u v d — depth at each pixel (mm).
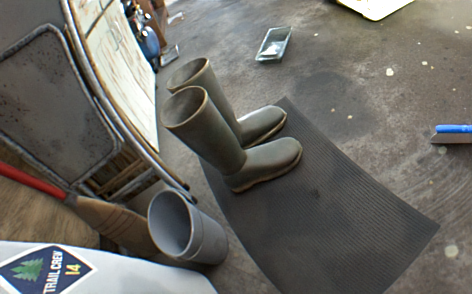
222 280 226
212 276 221
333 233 450
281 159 572
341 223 477
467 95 880
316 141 699
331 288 312
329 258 387
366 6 1333
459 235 447
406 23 1355
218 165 429
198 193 453
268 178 548
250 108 798
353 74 990
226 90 867
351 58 1083
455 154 666
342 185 575
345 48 1150
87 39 202
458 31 1280
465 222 478
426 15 1438
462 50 1131
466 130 650
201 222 294
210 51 1108
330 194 547
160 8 1416
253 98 844
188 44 1164
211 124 387
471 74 982
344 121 779
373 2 1284
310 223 466
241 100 828
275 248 382
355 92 900
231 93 855
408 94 893
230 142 451
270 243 390
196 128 347
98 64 248
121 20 508
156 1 1392
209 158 402
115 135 230
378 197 548
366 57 1090
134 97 448
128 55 510
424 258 400
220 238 327
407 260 395
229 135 451
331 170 614
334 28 1313
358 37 1233
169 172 387
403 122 780
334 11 1493
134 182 233
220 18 1457
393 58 1084
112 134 199
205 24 1385
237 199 479
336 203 525
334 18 1413
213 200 453
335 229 460
